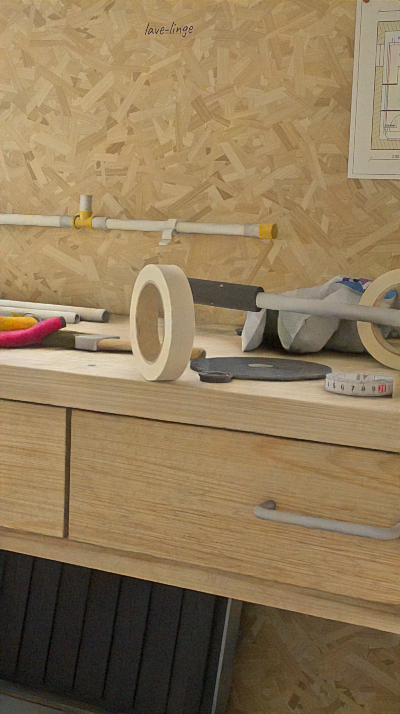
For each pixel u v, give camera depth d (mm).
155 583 1847
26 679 1931
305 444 1107
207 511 1164
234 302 1369
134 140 1851
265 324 1523
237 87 1757
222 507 1156
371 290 1327
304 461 1109
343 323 1447
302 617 1782
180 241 1827
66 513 1255
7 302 1819
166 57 1811
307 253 1726
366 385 1124
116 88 1859
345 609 1124
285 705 1809
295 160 1722
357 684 1748
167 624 1820
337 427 1073
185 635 1810
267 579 1139
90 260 1911
